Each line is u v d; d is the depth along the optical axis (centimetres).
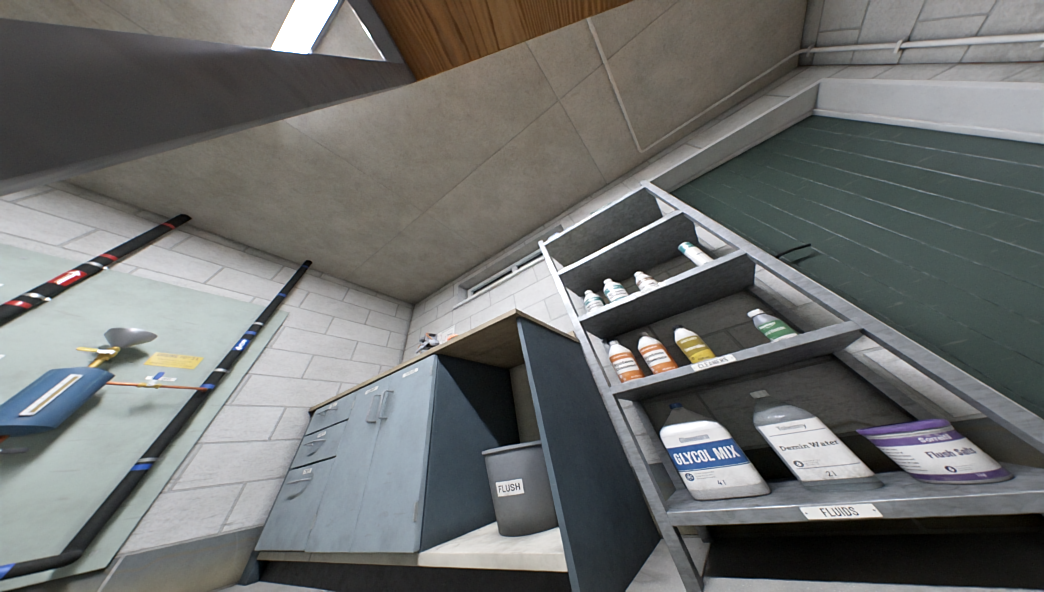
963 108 92.2
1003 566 39.0
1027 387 62.2
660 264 121.7
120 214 141.5
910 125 106.6
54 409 86.7
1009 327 68.1
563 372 89.9
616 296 98.8
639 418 91.8
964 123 94.4
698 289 87.5
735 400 79.2
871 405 63.7
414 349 219.0
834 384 69.1
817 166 120.8
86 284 117.2
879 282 87.4
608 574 49.4
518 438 112.6
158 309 129.5
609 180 182.3
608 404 72.3
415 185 163.7
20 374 93.7
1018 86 80.4
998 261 75.0
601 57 122.9
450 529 70.9
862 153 112.4
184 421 111.0
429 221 188.6
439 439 84.4
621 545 57.5
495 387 121.6
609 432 88.8
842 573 44.0
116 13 92.6
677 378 67.8
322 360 174.1
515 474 69.0
